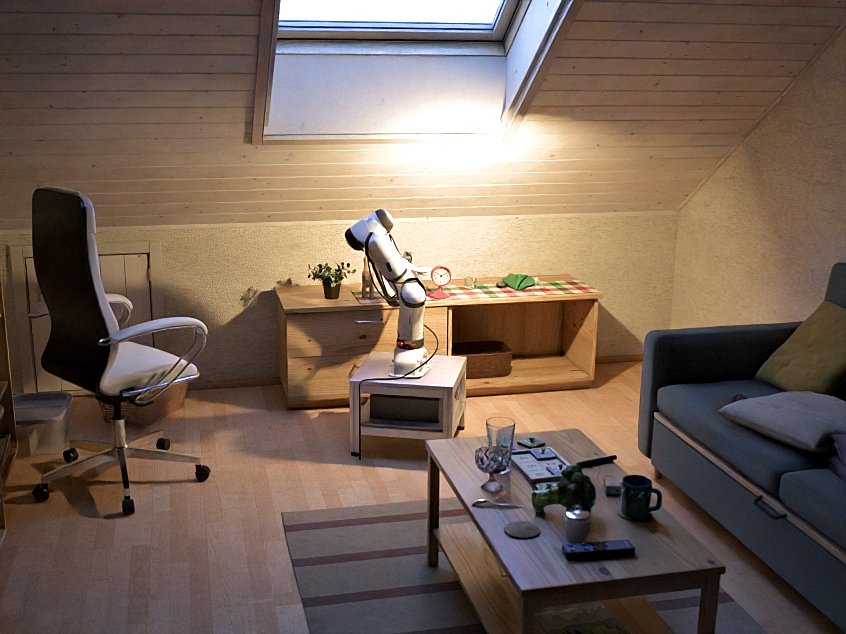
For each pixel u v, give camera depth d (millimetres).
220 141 4260
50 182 4389
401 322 4302
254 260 5052
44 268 3779
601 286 5527
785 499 3073
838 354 3631
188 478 4072
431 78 4366
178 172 4452
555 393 5136
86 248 3545
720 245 5104
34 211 3760
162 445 4319
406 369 4262
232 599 3173
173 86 3852
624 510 2753
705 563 2510
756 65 4242
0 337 4042
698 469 3616
